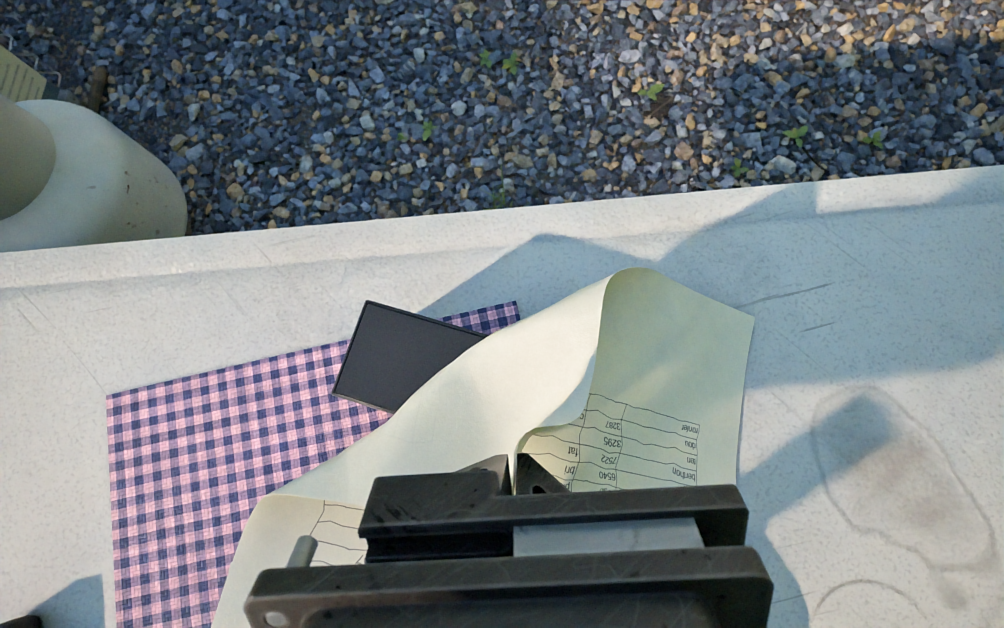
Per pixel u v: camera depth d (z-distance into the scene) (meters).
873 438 0.261
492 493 0.130
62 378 0.289
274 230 0.305
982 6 1.154
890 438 0.260
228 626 0.191
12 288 0.304
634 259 0.288
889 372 0.267
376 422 0.273
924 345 0.270
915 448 0.259
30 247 0.811
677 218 0.292
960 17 1.146
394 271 0.293
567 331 0.194
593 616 0.104
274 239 0.301
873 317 0.274
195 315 0.294
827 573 0.248
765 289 0.280
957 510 0.251
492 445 0.198
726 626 0.111
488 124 1.145
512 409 0.201
